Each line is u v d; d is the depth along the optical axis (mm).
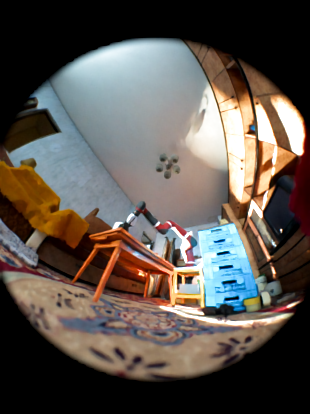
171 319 361
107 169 2542
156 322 300
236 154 1211
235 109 683
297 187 125
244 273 522
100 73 803
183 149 1947
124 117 1582
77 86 908
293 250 319
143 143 1967
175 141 1853
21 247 268
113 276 1148
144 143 1965
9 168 295
